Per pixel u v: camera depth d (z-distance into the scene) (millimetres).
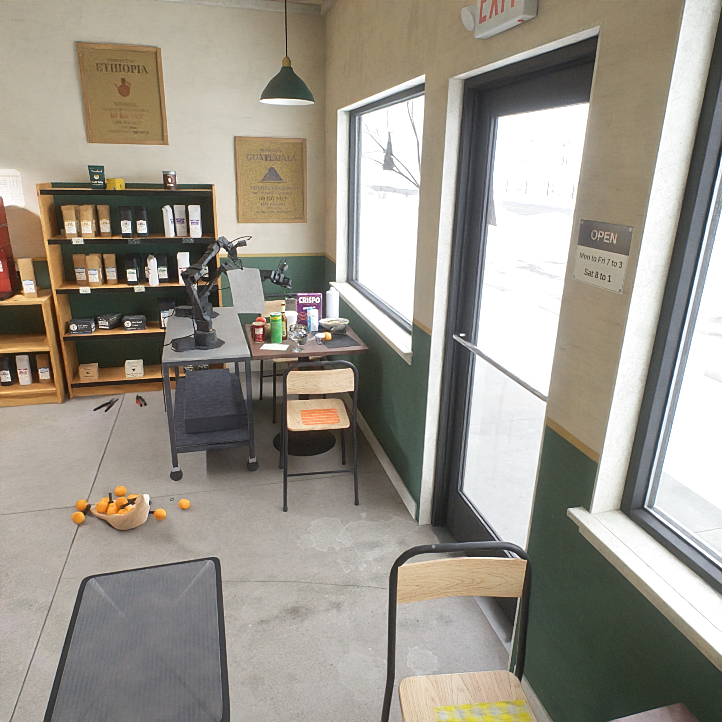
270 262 4734
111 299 4494
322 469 3402
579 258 1487
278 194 4558
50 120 3999
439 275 2459
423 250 2585
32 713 1848
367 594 2410
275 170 4492
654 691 1318
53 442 3648
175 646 2114
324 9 4068
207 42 4090
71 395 4332
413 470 2927
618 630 1431
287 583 2463
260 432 3856
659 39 1179
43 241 4243
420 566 1427
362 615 2296
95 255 4232
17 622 2214
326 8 4030
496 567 1455
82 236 4046
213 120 4269
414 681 1480
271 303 4169
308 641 2163
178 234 4304
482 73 2063
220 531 2802
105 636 2150
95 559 2581
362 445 3709
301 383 2767
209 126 4276
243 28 4119
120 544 2687
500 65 1898
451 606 2354
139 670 2009
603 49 1346
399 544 2738
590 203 1431
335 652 2116
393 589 1425
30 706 1872
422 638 2189
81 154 4119
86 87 3968
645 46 1218
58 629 2187
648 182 1237
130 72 4018
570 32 1460
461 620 2282
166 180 4081
